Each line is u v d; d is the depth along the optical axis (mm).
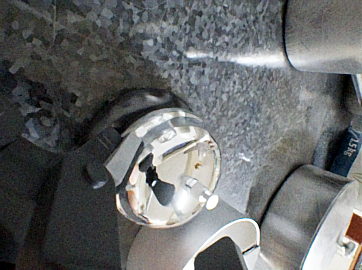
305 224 276
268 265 329
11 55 91
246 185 255
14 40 90
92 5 104
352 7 161
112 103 118
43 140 108
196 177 111
